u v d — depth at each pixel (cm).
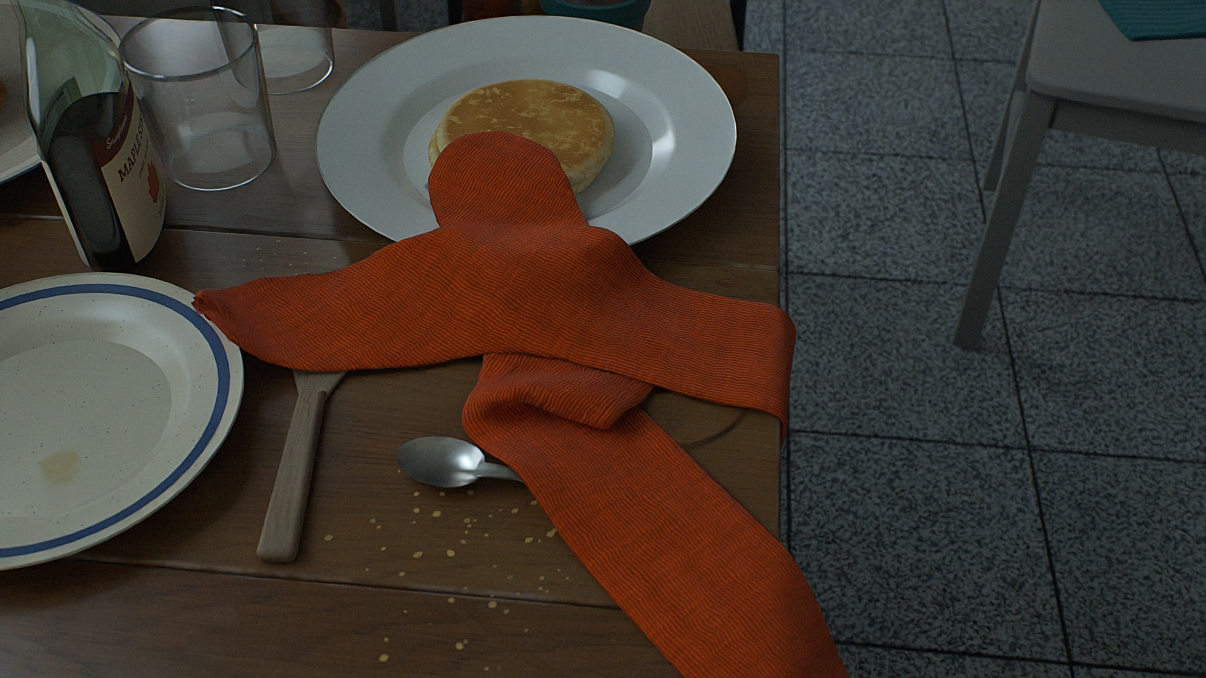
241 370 62.2
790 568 55.8
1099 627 138.0
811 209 191.6
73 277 67.2
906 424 159.6
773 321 67.0
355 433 61.7
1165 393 163.7
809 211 191.2
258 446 61.0
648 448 60.5
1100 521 148.5
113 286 66.9
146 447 60.2
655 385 63.3
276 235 73.0
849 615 139.0
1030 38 174.8
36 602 54.5
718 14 146.2
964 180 197.0
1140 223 189.3
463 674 52.0
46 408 62.0
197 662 52.4
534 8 139.0
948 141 204.6
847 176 197.7
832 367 167.0
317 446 61.0
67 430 61.0
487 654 52.7
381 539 57.0
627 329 65.6
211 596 54.8
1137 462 155.2
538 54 84.1
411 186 75.0
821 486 152.3
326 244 72.1
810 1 237.6
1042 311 175.1
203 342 64.0
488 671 52.1
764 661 52.0
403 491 59.0
